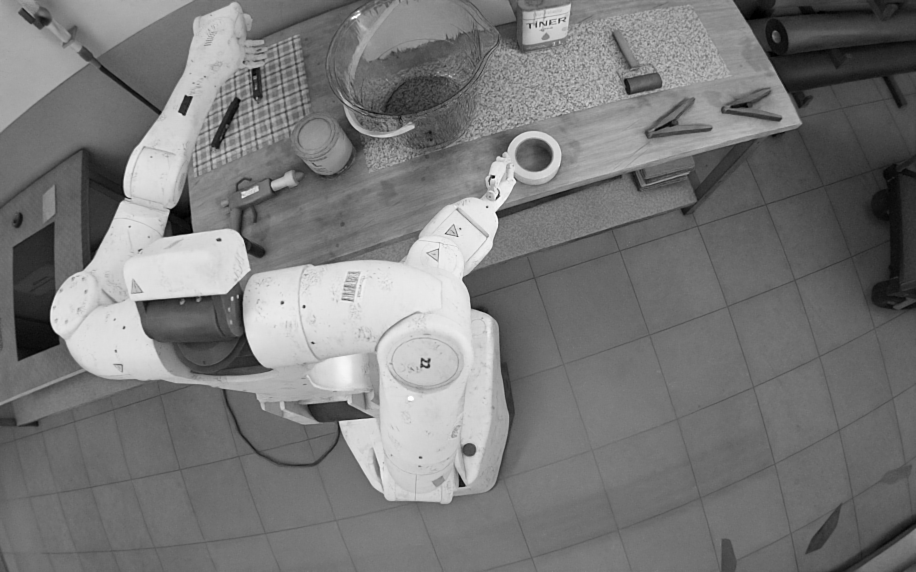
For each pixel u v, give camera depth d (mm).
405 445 566
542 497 1843
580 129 1172
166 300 460
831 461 1844
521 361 1933
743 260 1996
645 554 1796
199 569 1763
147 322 454
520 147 1146
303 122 1045
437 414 549
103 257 573
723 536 1802
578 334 1949
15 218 1209
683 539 1804
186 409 1893
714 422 1885
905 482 1811
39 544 1728
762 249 2003
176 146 689
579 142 1167
